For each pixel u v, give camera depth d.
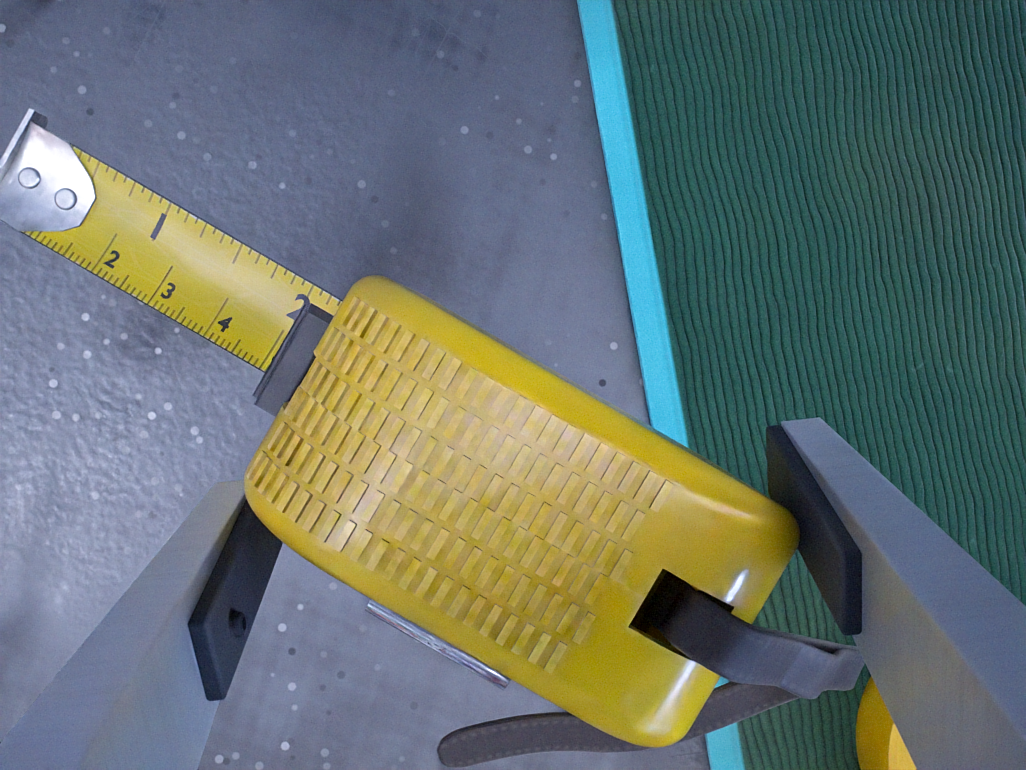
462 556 0.111
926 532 0.102
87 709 0.089
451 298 0.274
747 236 0.279
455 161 0.275
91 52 0.268
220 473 0.268
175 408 0.267
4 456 0.263
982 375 0.284
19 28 0.266
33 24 0.266
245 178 0.270
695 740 0.277
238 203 0.270
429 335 0.111
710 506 0.111
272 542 0.135
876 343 0.281
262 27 0.272
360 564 0.111
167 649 0.101
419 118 0.275
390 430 0.111
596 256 0.278
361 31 0.274
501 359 0.111
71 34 0.267
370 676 0.270
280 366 0.132
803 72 0.281
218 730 0.266
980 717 0.079
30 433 0.264
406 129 0.274
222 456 0.268
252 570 0.125
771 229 0.279
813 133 0.281
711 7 0.280
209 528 0.123
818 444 0.127
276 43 0.272
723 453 0.277
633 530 0.110
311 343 0.132
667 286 0.276
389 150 0.274
